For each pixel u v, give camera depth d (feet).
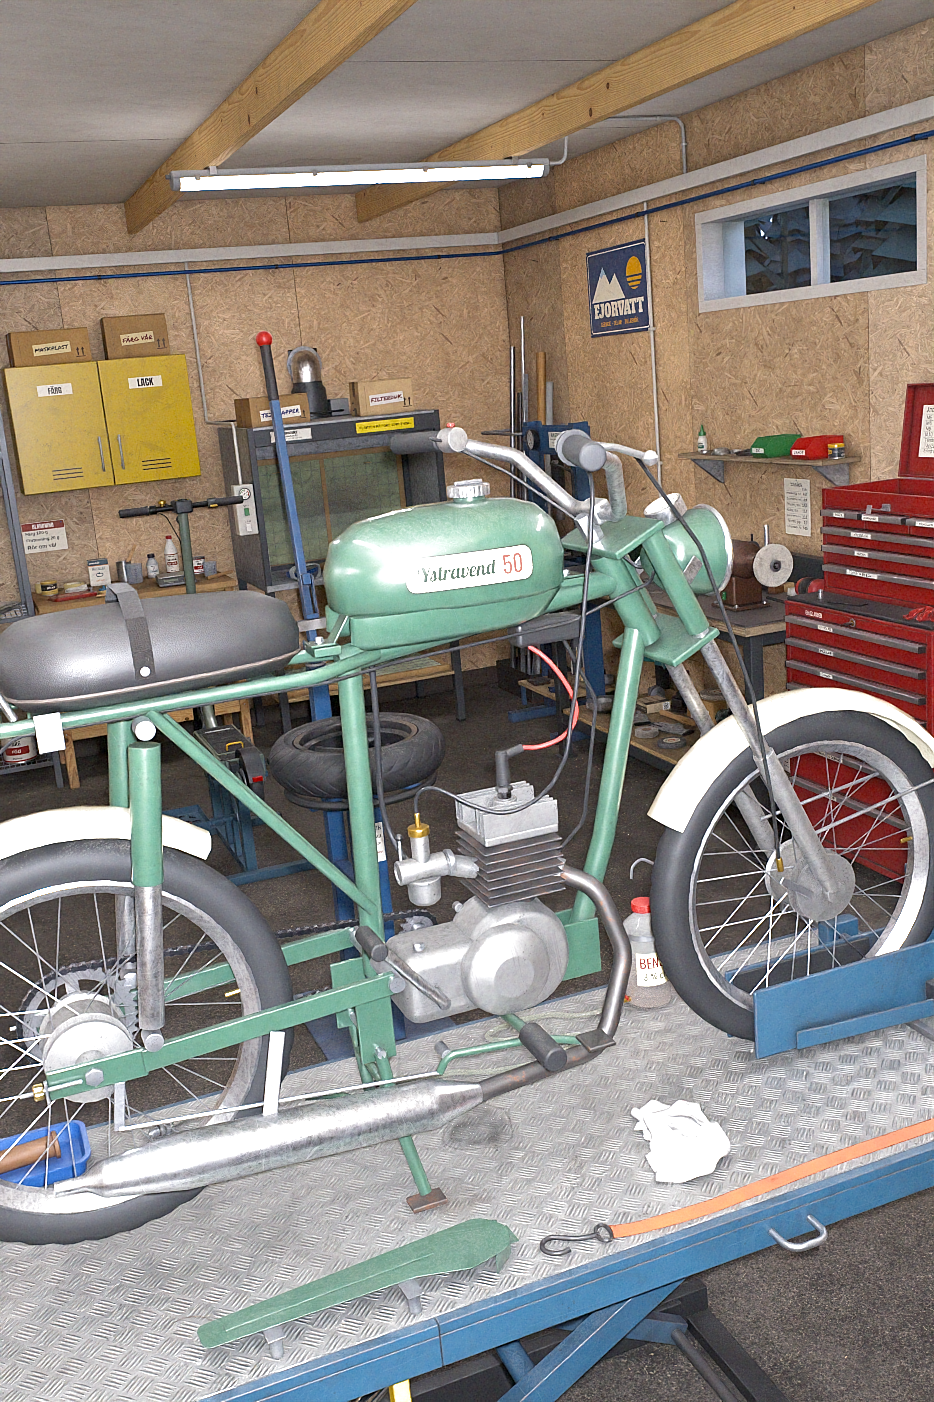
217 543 23.191
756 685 15.211
